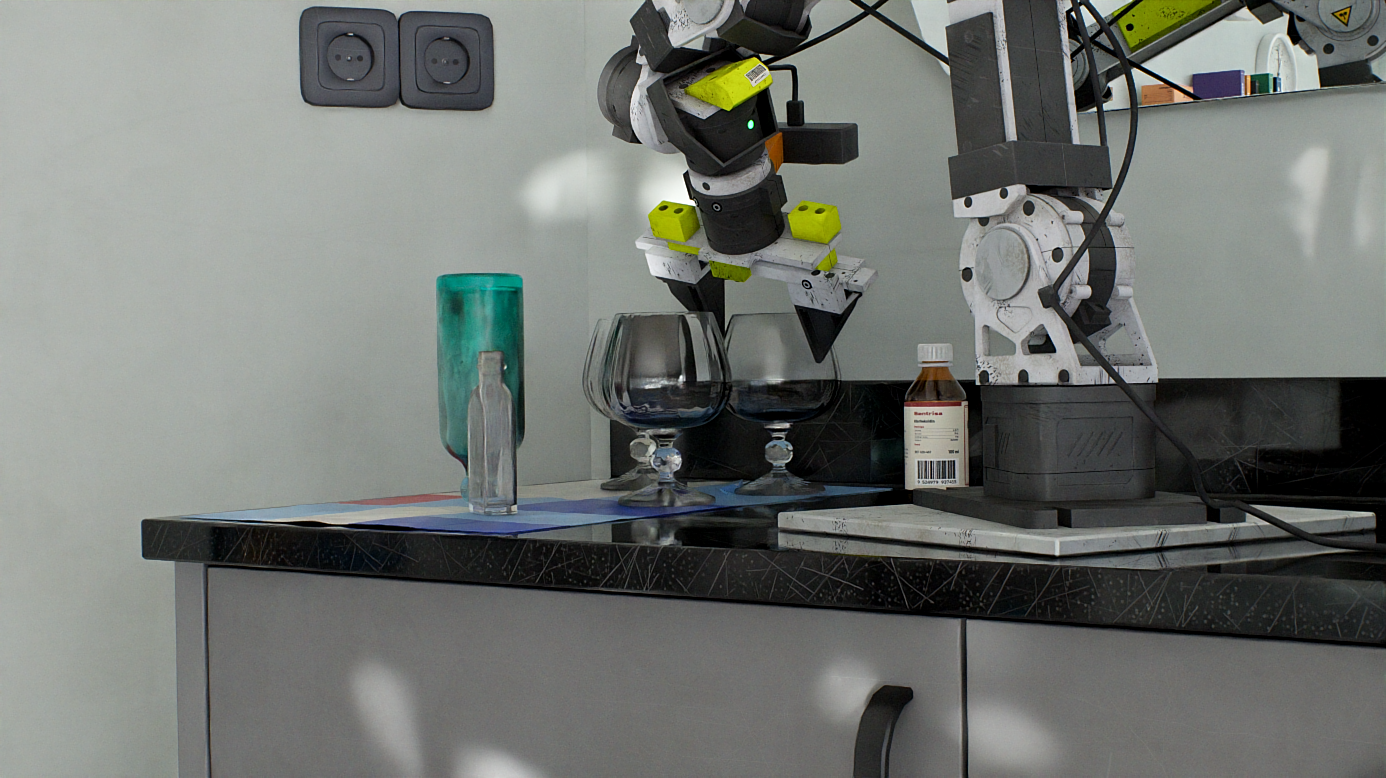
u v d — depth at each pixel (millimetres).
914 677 1113
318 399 1795
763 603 1172
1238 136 1522
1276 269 1507
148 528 1447
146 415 1744
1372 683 969
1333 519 1189
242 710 1424
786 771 1163
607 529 1301
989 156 1234
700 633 1195
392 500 1592
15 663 1709
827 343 1533
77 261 1723
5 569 1705
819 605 1159
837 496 1574
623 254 1857
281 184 1782
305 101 1785
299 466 1790
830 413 1706
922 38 1674
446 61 1832
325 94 1786
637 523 1345
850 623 1136
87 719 1729
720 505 1484
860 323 1714
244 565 1392
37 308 1712
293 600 1392
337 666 1369
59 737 1721
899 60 1687
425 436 1829
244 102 1771
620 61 1522
